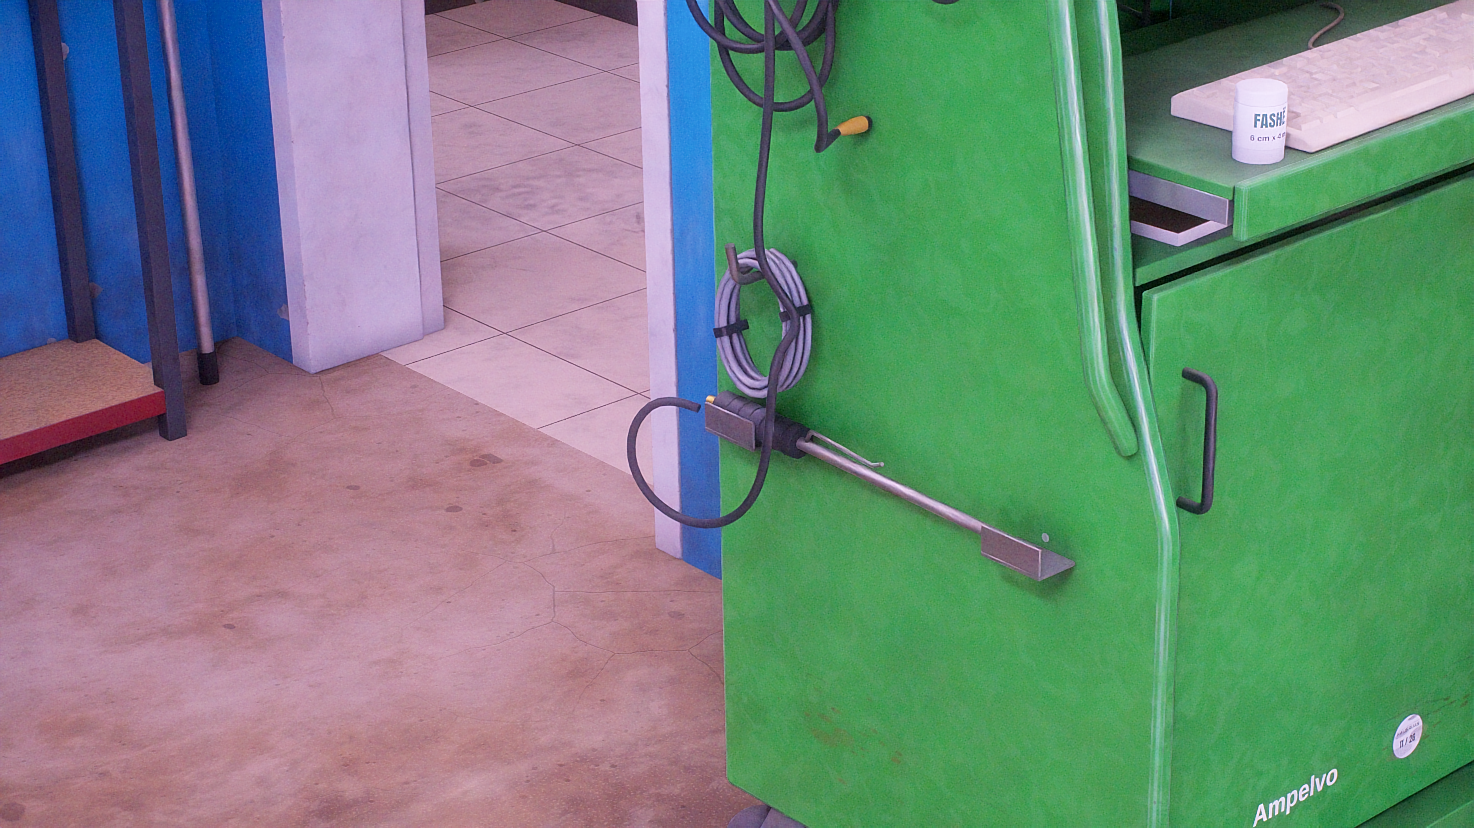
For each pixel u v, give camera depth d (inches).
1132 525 96.71
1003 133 96.24
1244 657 103.86
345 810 128.00
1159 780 99.48
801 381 108.01
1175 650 97.92
